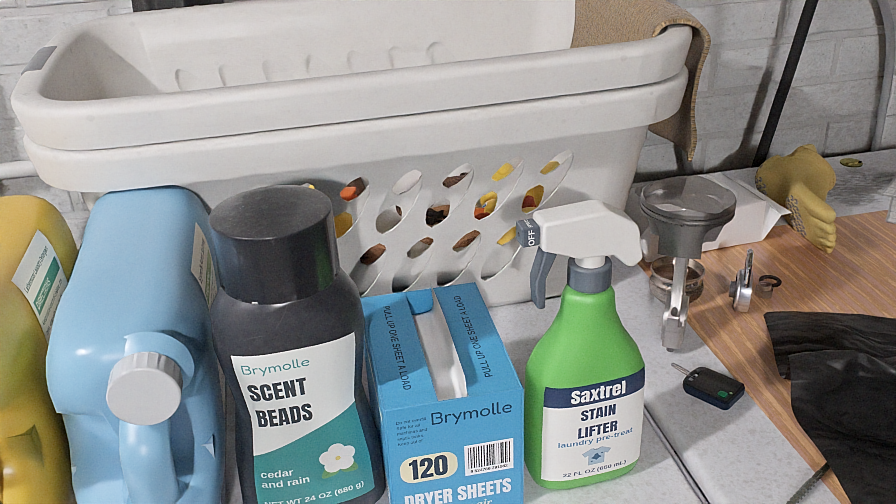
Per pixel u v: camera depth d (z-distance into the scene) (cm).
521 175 87.0
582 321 65.7
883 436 75.7
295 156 77.0
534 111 79.8
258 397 62.6
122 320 57.8
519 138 81.1
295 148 76.5
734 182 111.7
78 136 72.7
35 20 115.6
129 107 71.9
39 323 67.4
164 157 74.4
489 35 109.9
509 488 70.0
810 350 86.9
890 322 91.6
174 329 59.0
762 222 107.4
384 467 71.8
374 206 85.2
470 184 86.2
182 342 59.3
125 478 57.8
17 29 115.6
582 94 81.3
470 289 78.4
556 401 67.5
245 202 60.9
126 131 73.0
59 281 73.5
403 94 76.3
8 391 60.1
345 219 100.3
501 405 65.7
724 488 72.0
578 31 106.0
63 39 92.3
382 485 71.4
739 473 73.5
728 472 73.6
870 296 96.7
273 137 75.6
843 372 76.3
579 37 105.9
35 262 69.7
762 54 141.5
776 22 139.3
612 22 95.4
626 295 99.2
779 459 74.7
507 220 90.1
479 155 84.3
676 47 81.4
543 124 80.8
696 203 80.1
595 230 62.5
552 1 109.3
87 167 73.8
